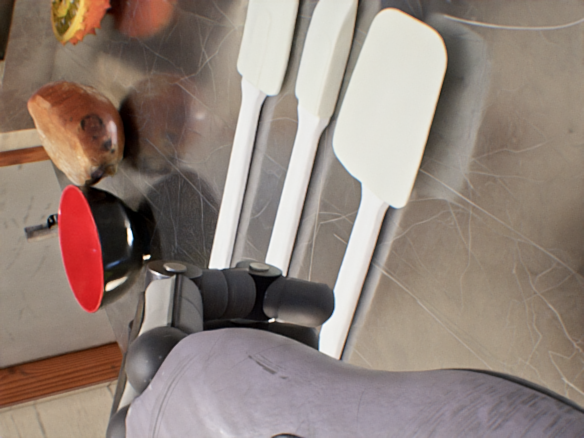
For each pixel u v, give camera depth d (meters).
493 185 0.307
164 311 0.146
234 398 0.115
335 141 0.369
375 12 0.345
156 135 0.595
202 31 0.497
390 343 0.392
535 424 0.095
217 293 0.170
